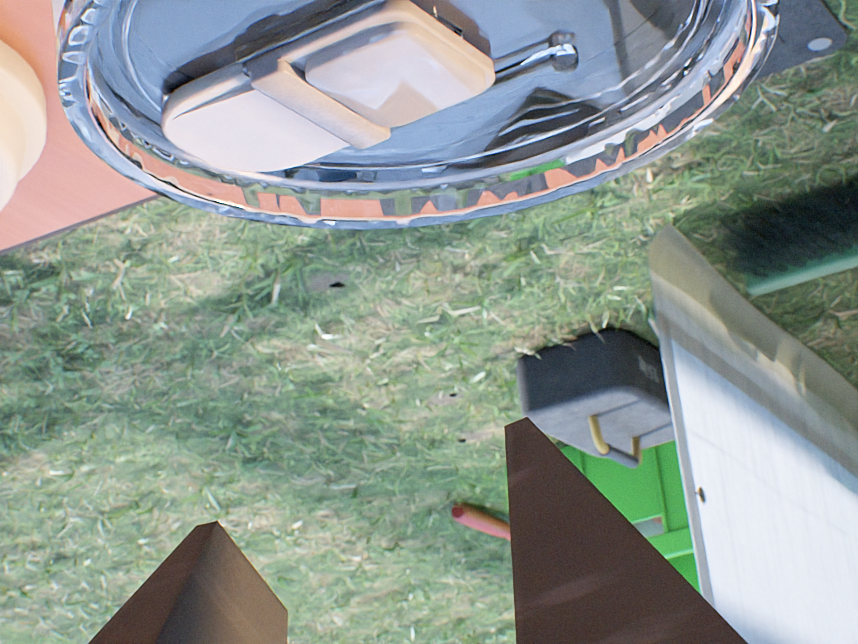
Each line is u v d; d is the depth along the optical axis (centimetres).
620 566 10.2
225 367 253.2
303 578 345.0
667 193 220.7
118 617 12.0
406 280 234.6
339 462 291.4
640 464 288.2
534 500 11.2
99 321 235.8
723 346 244.4
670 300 230.9
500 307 245.1
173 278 227.1
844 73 199.9
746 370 250.3
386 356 255.7
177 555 12.5
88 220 45.0
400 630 380.9
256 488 298.1
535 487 11.3
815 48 193.5
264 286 231.8
